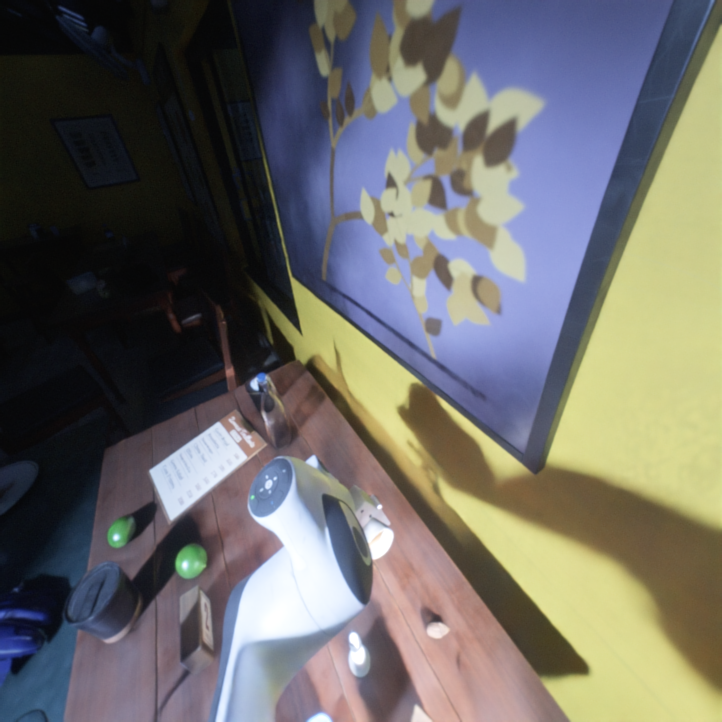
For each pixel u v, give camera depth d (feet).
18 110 10.557
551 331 1.253
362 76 1.668
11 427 5.327
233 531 2.493
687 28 0.740
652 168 0.880
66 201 11.939
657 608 1.403
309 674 1.832
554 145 1.025
